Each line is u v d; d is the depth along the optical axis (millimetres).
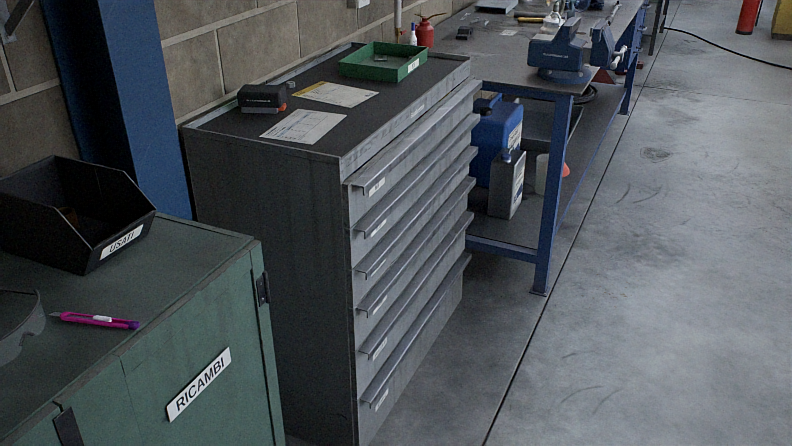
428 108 1971
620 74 5287
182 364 1088
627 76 4411
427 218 2117
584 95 4189
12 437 817
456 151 2246
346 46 2358
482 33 2955
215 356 1169
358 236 1668
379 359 1989
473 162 3134
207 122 1756
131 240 1180
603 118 3966
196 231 1242
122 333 984
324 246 1670
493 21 3147
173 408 1080
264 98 1779
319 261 1701
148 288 1085
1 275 1118
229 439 1269
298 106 1859
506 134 3009
